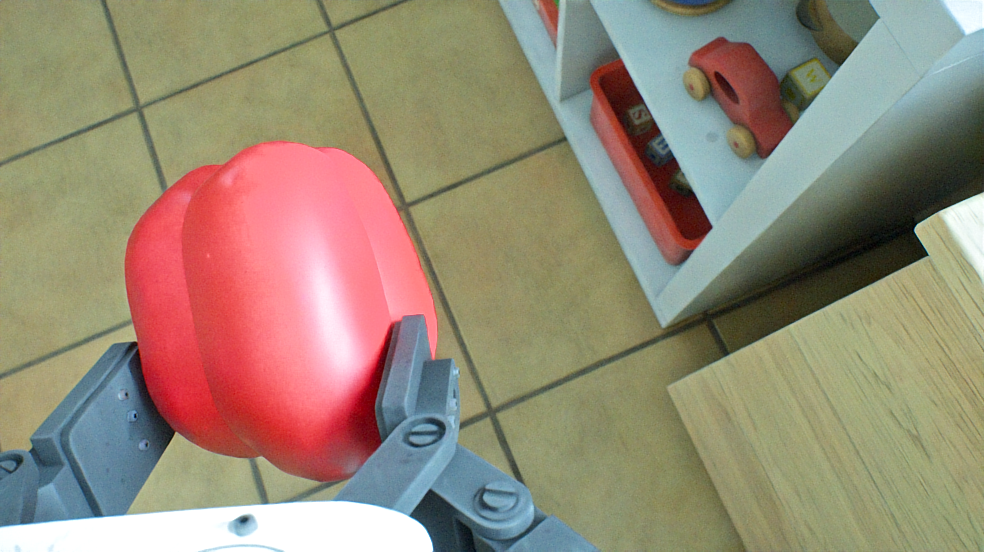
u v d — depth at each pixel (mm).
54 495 154
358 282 176
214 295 168
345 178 191
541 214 1115
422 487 136
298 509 121
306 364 163
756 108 665
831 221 714
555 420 1033
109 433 172
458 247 1109
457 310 1083
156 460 190
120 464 175
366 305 175
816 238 797
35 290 1133
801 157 489
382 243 189
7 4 1275
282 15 1235
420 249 1114
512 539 130
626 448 1017
